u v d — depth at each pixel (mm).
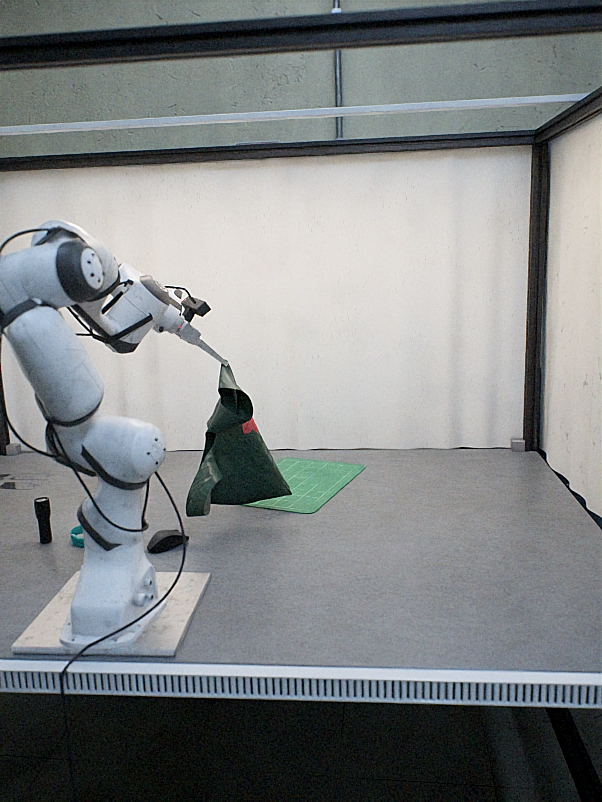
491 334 2358
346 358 2425
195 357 2476
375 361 2420
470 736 2241
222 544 1728
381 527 1795
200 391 2498
